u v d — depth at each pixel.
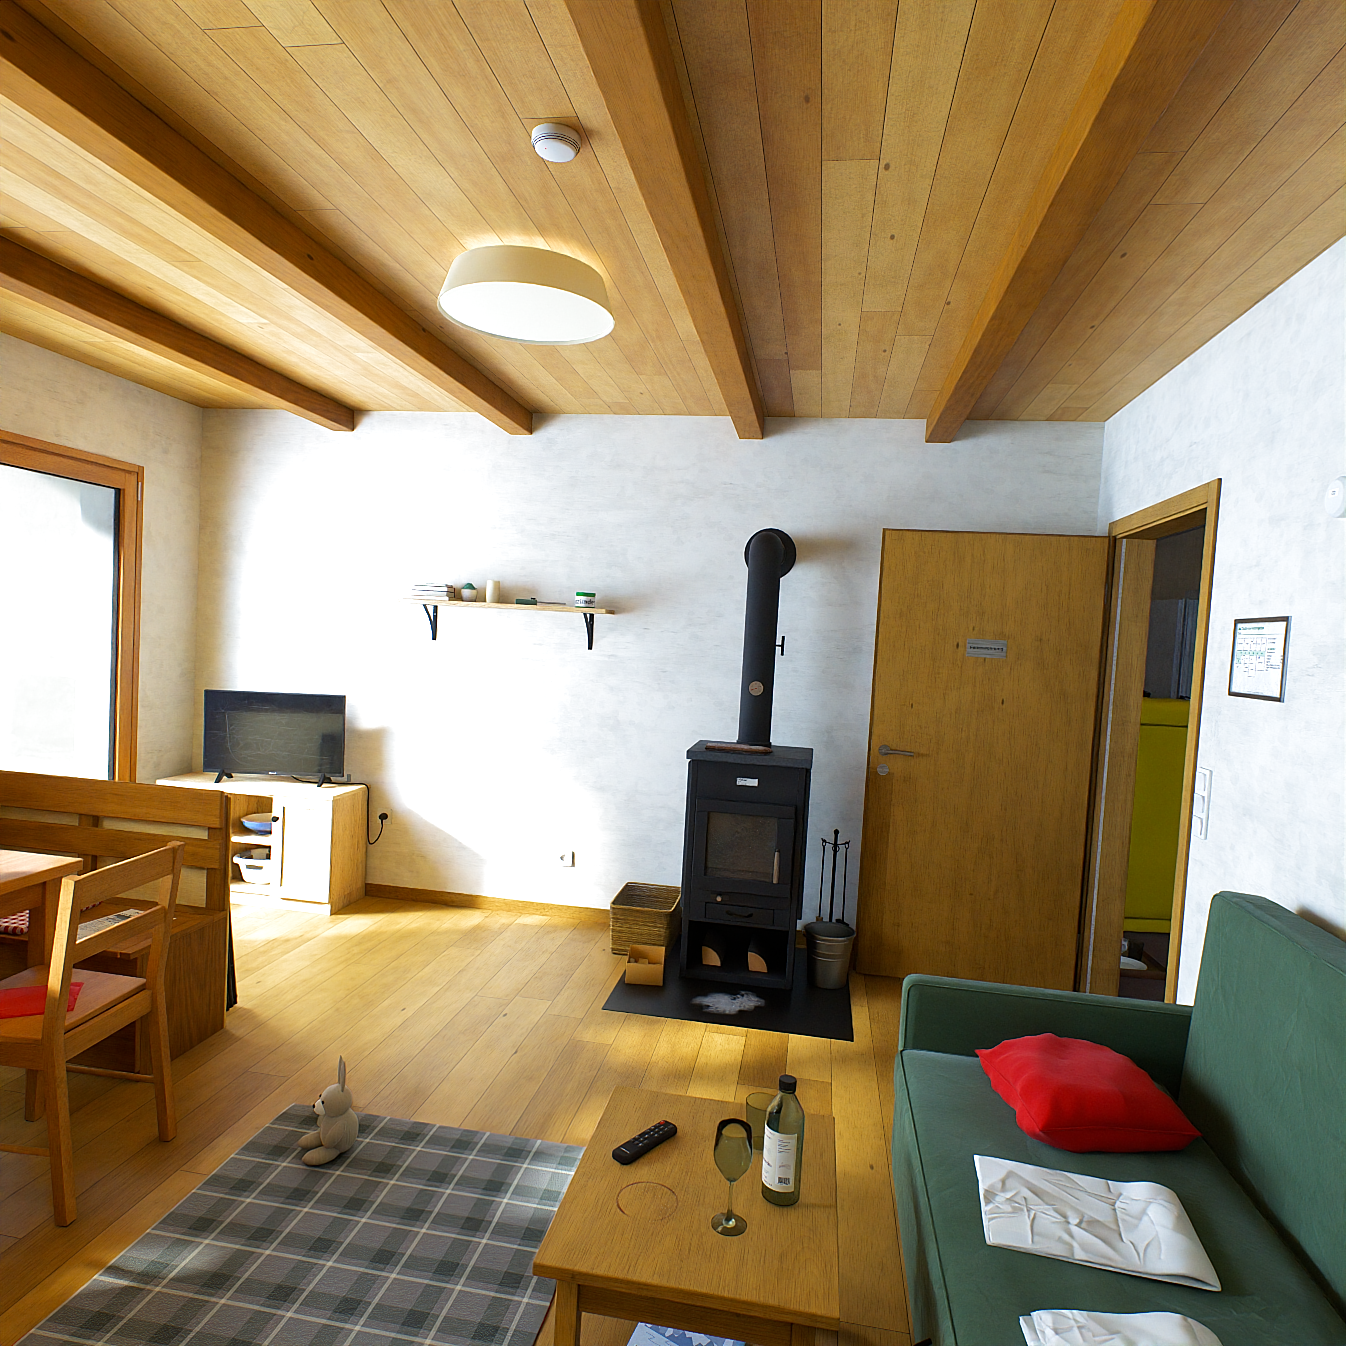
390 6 1.605
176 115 2.001
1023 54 1.638
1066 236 2.101
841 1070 3.184
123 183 2.339
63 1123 2.168
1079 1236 1.651
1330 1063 1.705
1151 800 4.948
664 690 4.553
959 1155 1.924
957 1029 2.453
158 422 4.611
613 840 4.631
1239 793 2.615
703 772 3.909
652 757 4.578
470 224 2.465
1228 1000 2.124
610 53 1.528
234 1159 2.463
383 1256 2.120
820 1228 1.650
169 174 2.052
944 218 2.278
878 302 2.860
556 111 1.902
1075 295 2.717
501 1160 2.526
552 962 4.055
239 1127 2.625
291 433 4.842
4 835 3.305
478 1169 2.478
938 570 3.986
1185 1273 1.562
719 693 4.506
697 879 3.903
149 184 2.099
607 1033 3.372
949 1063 2.364
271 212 2.421
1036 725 3.943
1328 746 2.177
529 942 4.295
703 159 2.061
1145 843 4.955
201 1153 2.489
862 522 4.353
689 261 2.361
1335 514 2.165
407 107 1.918
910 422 4.296
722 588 4.482
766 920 3.891
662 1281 1.492
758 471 4.428
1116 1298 1.515
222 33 1.706
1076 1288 1.531
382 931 4.332
